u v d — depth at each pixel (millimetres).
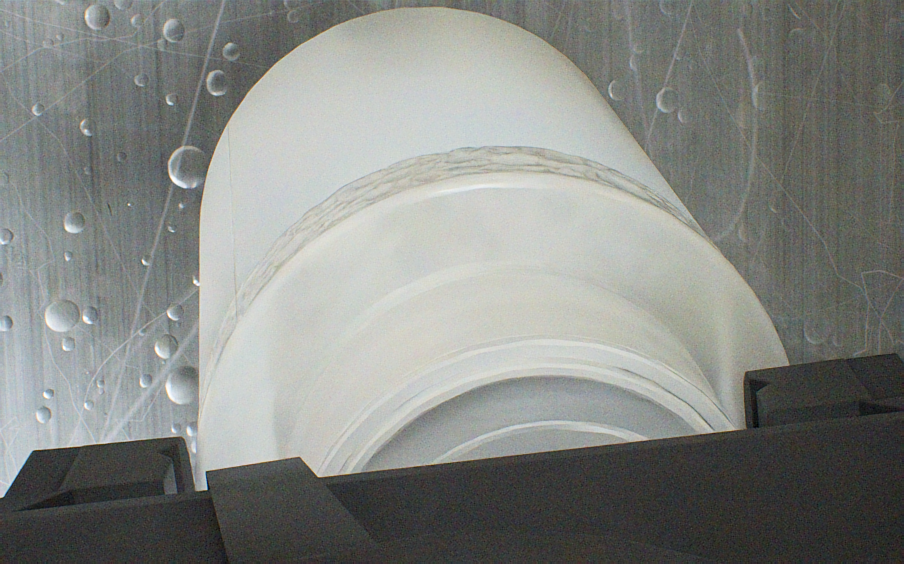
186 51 390
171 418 398
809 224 444
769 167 439
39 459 206
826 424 159
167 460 201
